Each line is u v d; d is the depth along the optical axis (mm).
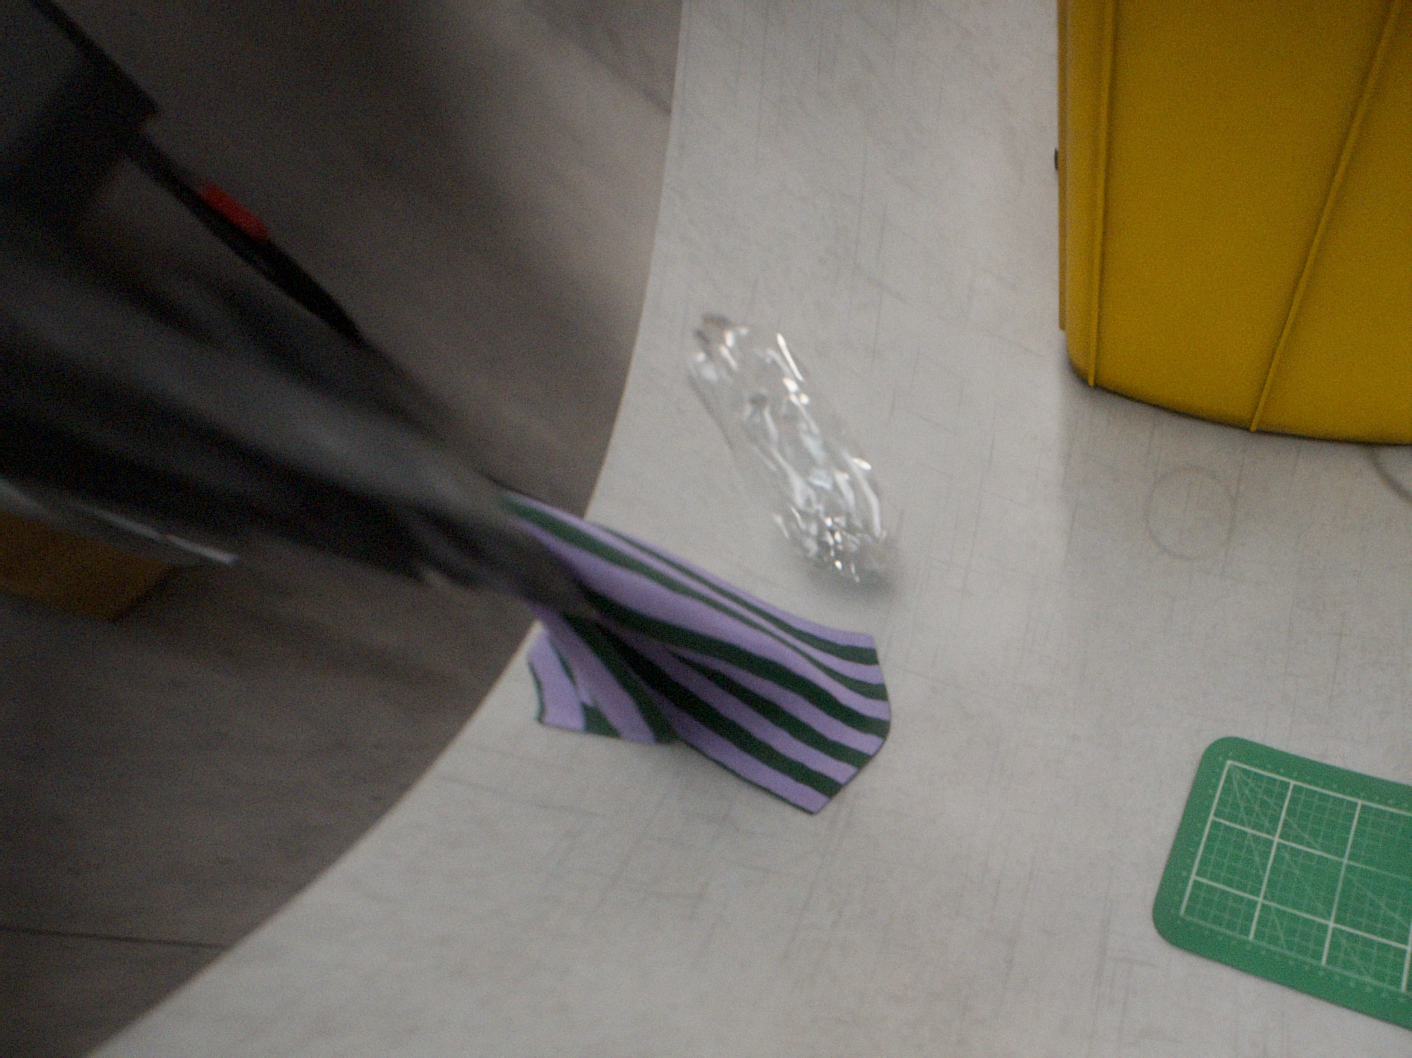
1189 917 210
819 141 296
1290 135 237
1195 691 250
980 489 268
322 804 947
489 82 1344
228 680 987
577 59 1391
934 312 287
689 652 192
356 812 948
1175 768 236
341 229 1220
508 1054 175
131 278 1140
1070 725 237
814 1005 186
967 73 316
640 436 246
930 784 219
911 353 280
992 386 283
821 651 225
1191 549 274
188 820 928
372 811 950
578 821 198
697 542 238
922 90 310
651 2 1450
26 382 89
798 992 186
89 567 985
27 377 89
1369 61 229
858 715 221
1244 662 258
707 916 192
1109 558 267
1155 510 278
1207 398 285
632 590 174
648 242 1328
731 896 195
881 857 206
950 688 235
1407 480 294
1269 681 256
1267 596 270
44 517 851
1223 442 292
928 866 207
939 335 285
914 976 192
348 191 1240
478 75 1343
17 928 880
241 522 111
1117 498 277
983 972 196
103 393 91
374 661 1019
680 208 276
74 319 92
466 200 1277
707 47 295
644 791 204
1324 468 293
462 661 1037
